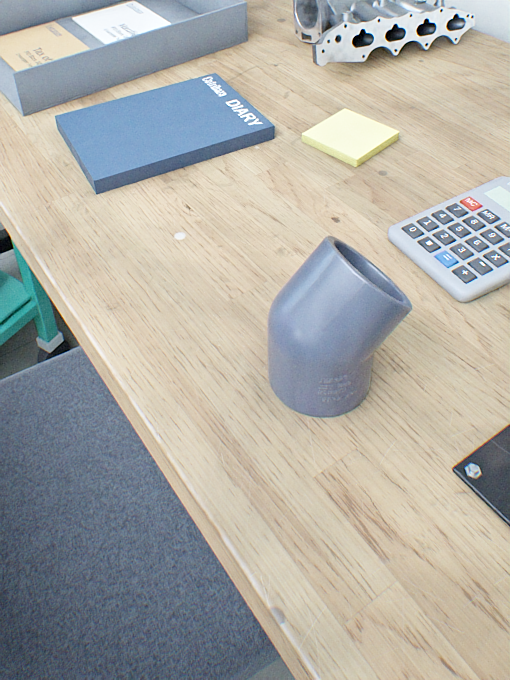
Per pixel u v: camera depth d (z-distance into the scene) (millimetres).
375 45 900
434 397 499
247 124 784
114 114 817
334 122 794
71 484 752
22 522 720
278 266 618
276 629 392
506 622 379
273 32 1030
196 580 665
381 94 862
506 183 670
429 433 475
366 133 772
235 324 565
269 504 440
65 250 650
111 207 700
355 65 930
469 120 803
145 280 612
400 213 670
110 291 602
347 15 902
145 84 914
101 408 830
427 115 816
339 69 923
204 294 594
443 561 407
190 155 748
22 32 1056
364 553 412
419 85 876
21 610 651
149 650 619
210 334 557
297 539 421
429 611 385
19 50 1003
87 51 867
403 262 615
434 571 402
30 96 851
